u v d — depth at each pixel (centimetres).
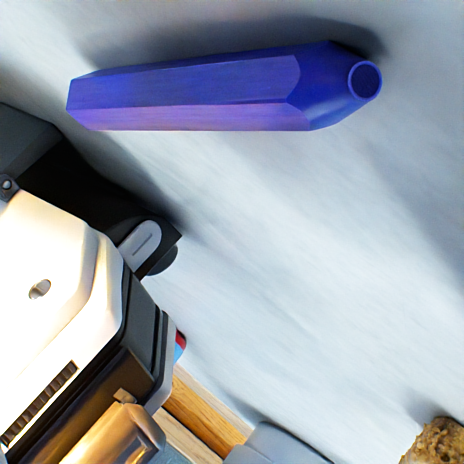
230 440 201.7
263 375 50.8
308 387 46.3
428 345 30.6
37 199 35.6
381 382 37.5
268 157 26.2
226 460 61.5
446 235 23.2
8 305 32.9
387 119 20.5
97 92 26.8
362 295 30.6
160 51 25.0
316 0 18.4
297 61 18.8
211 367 58.7
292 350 42.3
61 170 40.3
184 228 37.2
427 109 19.1
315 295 33.7
